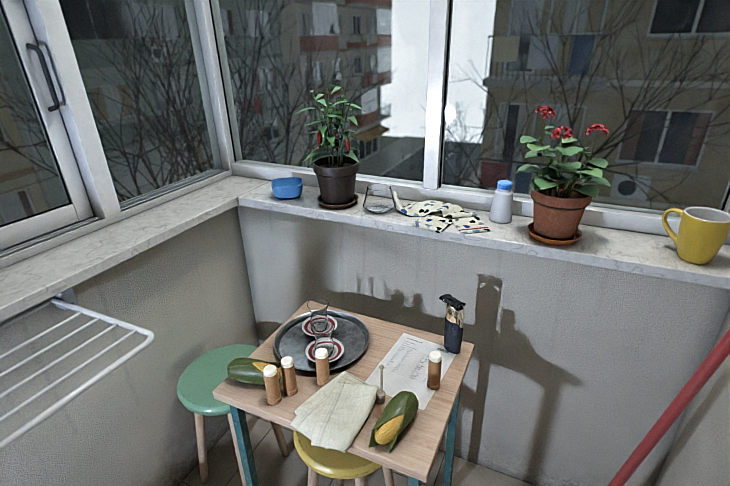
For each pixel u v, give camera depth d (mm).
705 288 1018
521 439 1436
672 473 1173
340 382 1077
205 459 1474
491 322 1299
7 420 975
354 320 1309
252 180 1537
